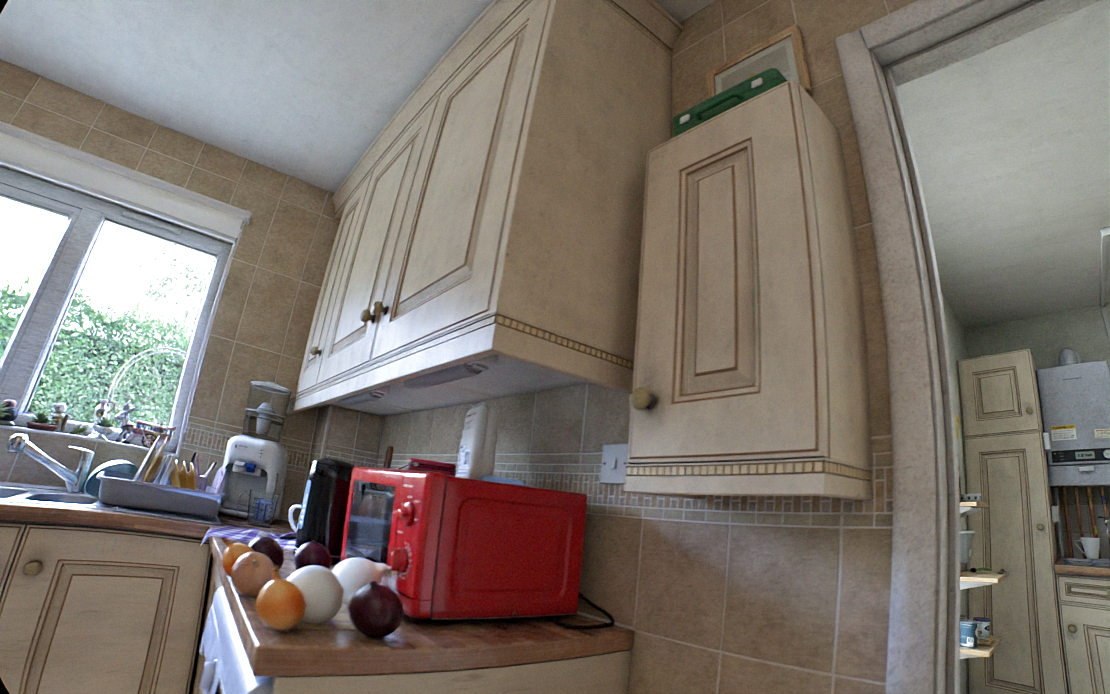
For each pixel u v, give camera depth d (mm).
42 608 1080
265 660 533
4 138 1488
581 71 1097
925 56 857
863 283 812
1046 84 1336
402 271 1291
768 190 782
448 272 1048
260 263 2139
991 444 2566
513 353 855
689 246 894
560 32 1074
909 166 838
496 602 894
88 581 1153
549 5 1108
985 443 2593
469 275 980
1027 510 2333
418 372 1039
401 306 1231
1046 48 1223
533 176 949
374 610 669
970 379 2752
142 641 1206
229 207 2008
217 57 1530
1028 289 2641
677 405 807
